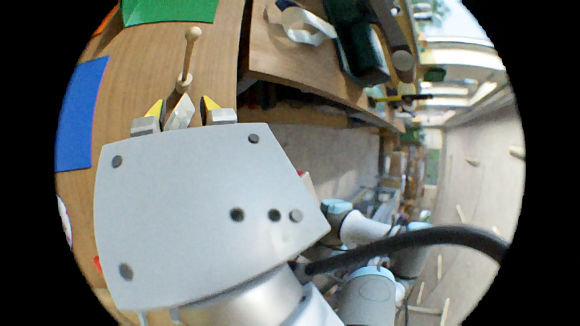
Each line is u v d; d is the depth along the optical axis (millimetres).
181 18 94
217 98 171
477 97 732
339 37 364
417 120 4342
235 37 168
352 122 1947
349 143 2321
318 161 1760
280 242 50
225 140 68
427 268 3220
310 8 286
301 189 71
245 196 56
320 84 317
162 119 70
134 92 89
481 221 824
